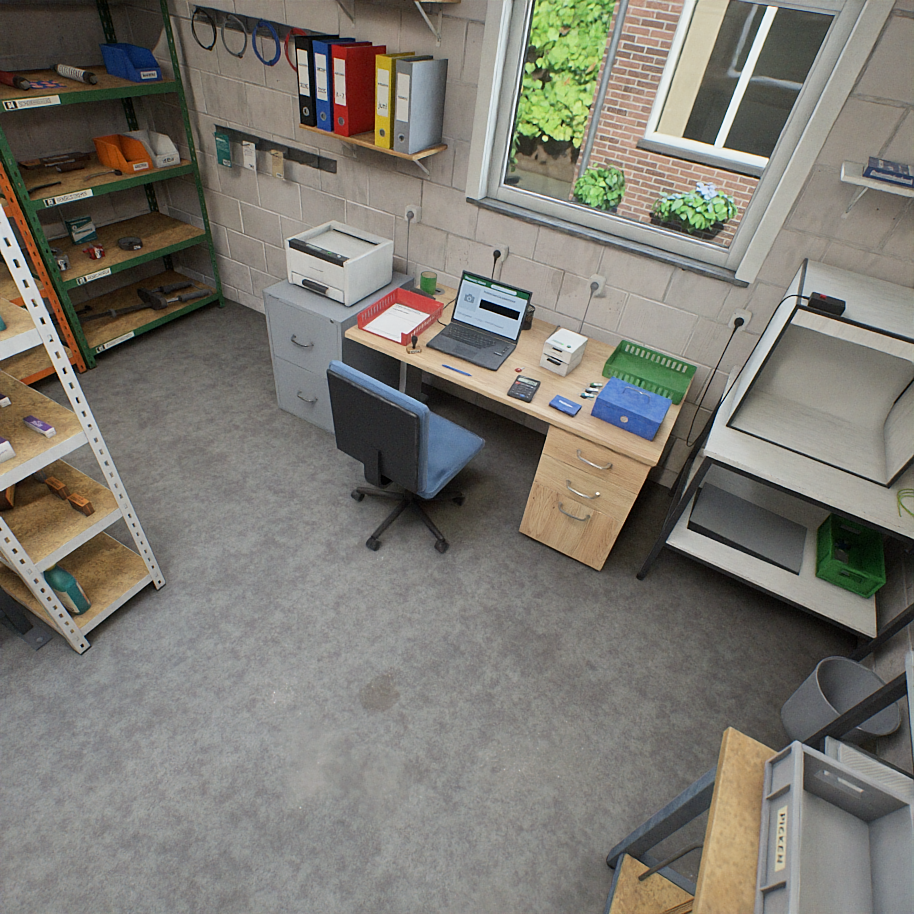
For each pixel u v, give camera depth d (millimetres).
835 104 1782
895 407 2130
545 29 5965
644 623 2316
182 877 1538
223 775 1732
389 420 1864
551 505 2371
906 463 1819
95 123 3098
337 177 2890
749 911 890
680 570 2549
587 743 1929
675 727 2006
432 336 2426
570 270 2550
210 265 3792
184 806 1661
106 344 3161
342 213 3003
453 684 2031
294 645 2072
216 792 1696
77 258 3015
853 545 2372
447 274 2895
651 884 1497
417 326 2354
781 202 1997
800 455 1973
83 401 1563
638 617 2335
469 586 2353
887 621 2215
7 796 1629
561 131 6501
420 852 1643
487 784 1798
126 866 1542
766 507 2502
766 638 2330
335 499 2630
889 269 1967
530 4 2114
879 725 1880
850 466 1949
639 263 2380
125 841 1583
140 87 2756
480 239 2686
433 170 2606
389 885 1577
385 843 1649
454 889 1587
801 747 977
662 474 2927
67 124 2981
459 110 2393
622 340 2466
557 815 1755
